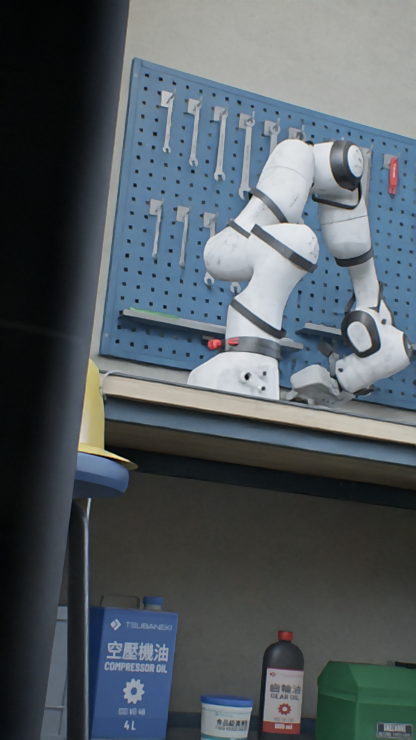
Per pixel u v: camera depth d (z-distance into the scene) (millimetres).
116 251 2688
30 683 53
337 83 3064
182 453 2584
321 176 2350
